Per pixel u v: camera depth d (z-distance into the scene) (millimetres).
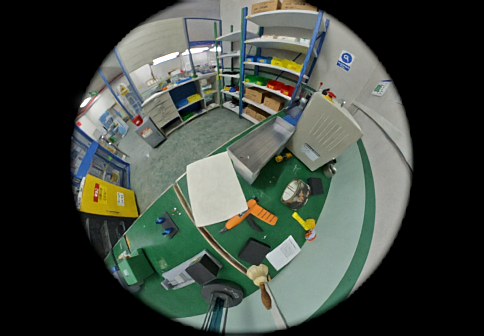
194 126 1597
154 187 947
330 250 98
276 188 318
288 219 258
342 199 197
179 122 1579
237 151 234
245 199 297
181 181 314
